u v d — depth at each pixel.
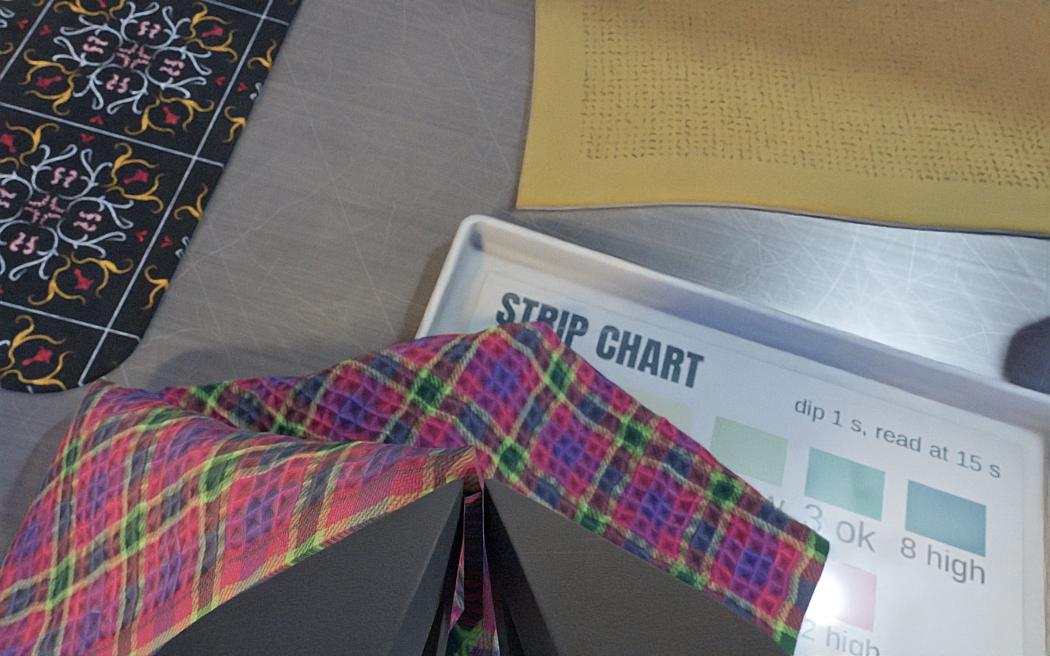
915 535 0.324
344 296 0.345
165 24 0.390
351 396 0.298
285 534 0.176
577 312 0.349
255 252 0.349
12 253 0.332
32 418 0.309
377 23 0.411
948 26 0.448
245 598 0.092
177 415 0.248
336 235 0.357
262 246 0.350
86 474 0.253
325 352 0.333
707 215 0.384
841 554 0.317
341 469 0.176
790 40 0.432
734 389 0.342
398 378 0.298
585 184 0.377
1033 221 0.396
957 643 0.309
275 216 0.357
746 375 0.345
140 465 0.235
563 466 0.310
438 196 0.372
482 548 0.135
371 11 0.413
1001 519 0.331
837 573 0.314
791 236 0.384
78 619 0.233
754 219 0.386
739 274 0.372
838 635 0.304
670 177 0.384
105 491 0.242
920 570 0.318
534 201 0.370
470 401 0.297
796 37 0.433
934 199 0.396
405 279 0.351
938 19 0.448
